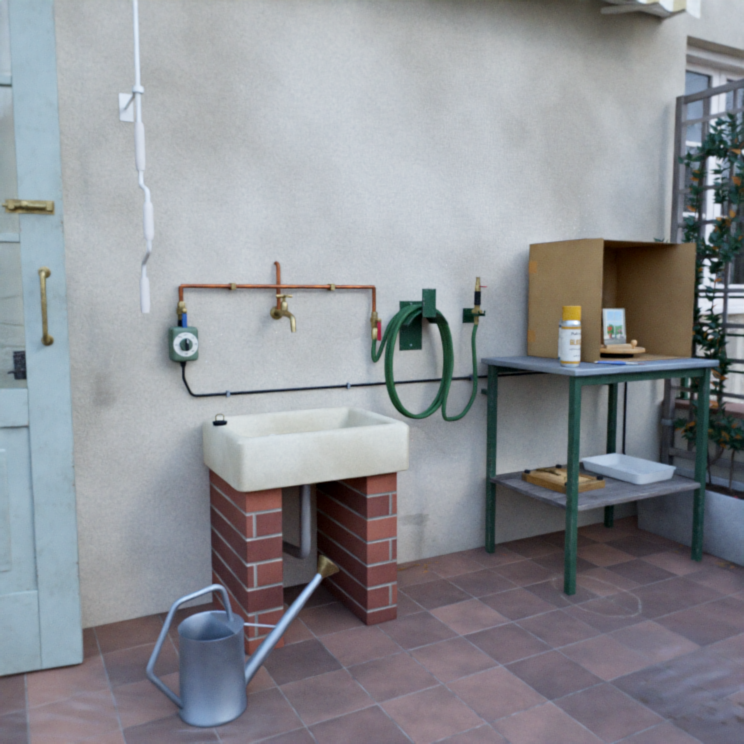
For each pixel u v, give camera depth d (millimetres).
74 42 2059
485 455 2908
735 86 2932
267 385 2433
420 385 2728
